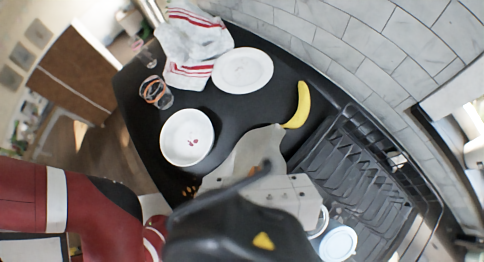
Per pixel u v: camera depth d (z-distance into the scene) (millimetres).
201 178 385
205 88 489
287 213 100
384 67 268
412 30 157
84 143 1562
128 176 1324
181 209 72
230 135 422
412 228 321
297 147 391
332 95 435
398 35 189
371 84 335
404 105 275
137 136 452
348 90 424
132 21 2020
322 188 322
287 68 487
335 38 331
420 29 141
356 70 350
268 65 476
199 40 516
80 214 118
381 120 377
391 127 354
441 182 237
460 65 102
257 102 450
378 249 240
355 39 285
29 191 58
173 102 484
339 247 191
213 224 62
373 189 314
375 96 347
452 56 110
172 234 61
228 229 62
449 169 199
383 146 356
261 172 68
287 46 501
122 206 193
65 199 104
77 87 1023
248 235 66
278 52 518
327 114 415
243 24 578
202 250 52
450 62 120
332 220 256
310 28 368
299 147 390
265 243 65
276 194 142
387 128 370
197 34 523
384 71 275
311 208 127
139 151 431
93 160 1439
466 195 143
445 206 220
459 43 86
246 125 428
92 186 160
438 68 149
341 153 348
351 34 284
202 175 387
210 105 463
